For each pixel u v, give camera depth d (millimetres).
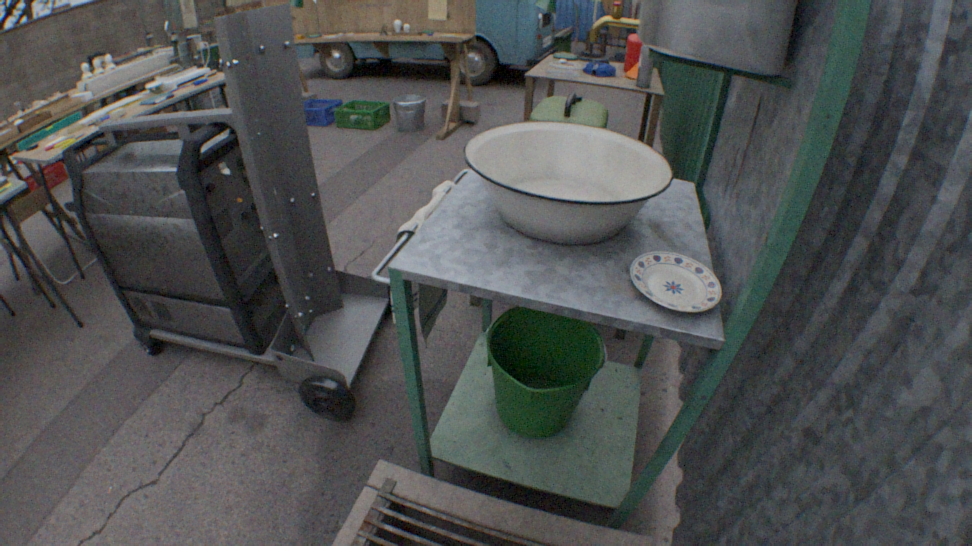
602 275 633
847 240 501
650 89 1743
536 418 991
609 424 1101
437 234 719
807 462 478
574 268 646
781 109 468
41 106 2444
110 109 1729
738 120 663
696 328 540
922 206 334
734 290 570
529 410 971
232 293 1160
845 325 473
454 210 783
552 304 585
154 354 1463
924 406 295
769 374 686
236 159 1149
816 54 363
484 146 786
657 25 448
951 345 267
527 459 1024
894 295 381
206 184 1034
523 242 701
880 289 404
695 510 841
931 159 317
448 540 905
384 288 1554
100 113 1707
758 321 794
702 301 563
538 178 873
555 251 681
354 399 1238
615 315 563
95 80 1796
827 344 511
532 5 3929
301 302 1380
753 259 515
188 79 2014
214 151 1031
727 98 750
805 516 454
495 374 991
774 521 512
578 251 682
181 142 1149
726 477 740
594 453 1032
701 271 612
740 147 639
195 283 1177
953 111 272
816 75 365
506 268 645
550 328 1133
